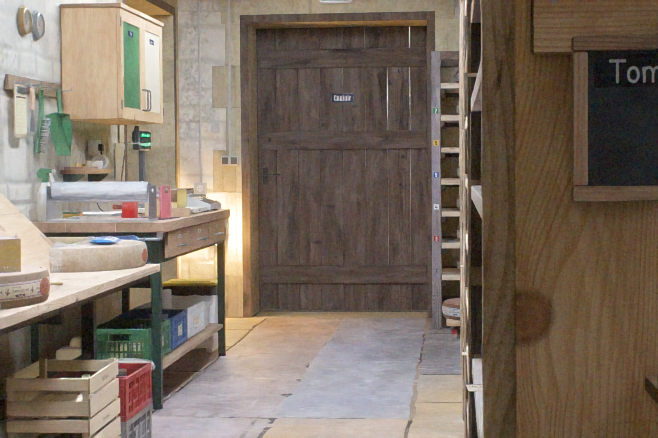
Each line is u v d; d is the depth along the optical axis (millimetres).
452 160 9419
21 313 3782
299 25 9700
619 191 1182
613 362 1226
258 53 9947
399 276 9895
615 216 1220
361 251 9933
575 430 1232
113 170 7782
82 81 6726
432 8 9378
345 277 9934
